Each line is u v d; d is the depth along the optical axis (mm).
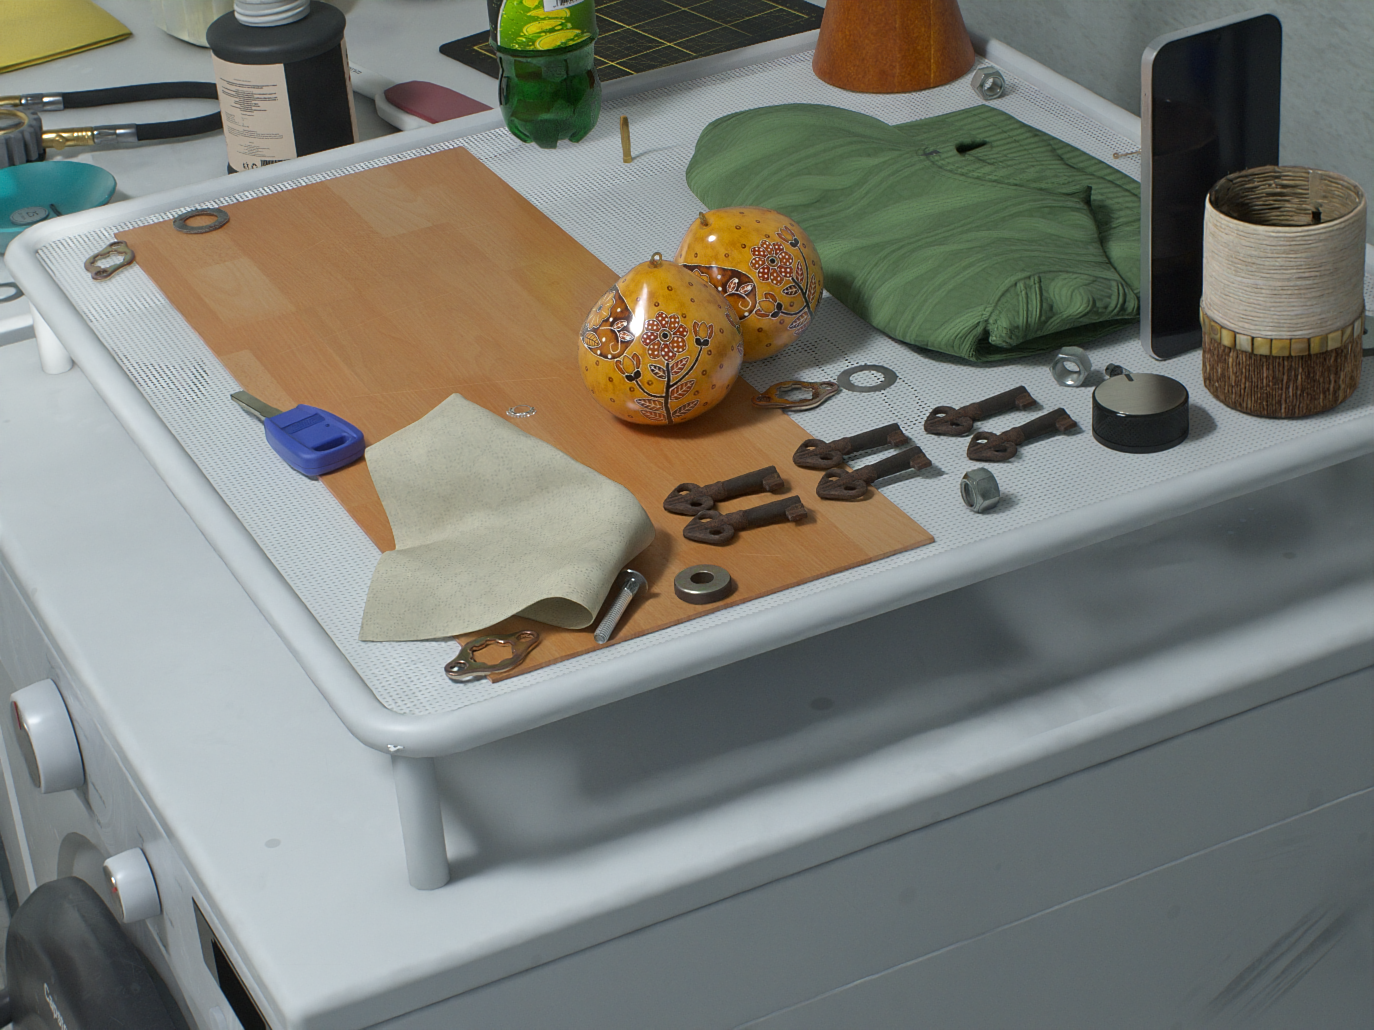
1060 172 1642
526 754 1342
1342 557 1438
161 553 1526
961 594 1434
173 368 1540
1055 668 1371
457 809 1308
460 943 1225
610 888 1250
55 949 1597
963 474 1380
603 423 1444
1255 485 1356
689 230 1464
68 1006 1565
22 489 1598
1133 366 1461
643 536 1311
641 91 1825
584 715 1366
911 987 1342
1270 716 1375
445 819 1302
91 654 1444
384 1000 1212
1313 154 1909
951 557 1300
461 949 1223
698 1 2175
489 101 2040
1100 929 1382
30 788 1819
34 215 1907
